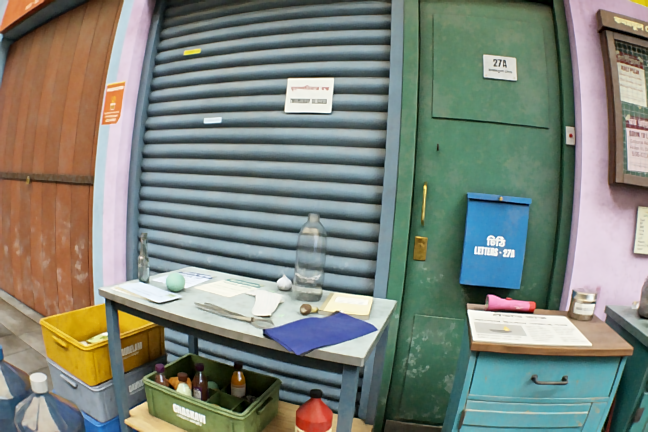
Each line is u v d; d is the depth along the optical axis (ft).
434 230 4.945
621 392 2.763
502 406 2.901
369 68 5.155
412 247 5.041
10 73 8.509
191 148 6.097
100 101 6.840
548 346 2.743
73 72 7.210
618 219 3.761
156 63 6.388
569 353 2.660
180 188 6.241
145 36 6.206
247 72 5.742
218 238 6.008
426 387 4.984
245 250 5.821
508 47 4.500
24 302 8.225
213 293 3.898
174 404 3.627
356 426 4.126
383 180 5.032
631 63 3.521
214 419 3.476
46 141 7.573
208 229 6.019
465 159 4.790
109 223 6.205
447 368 4.891
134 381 4.467
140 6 5.969
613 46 3.453
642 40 3.276
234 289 4.135
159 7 6.192
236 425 3.399
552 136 4.395
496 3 4.518
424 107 4.931
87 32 7.082
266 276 5.728
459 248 4.847
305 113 5.494
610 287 3.802
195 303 3.353
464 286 4.833
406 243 4.935
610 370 2.567
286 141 5.591
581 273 3.945
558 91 4.327
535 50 4.376
